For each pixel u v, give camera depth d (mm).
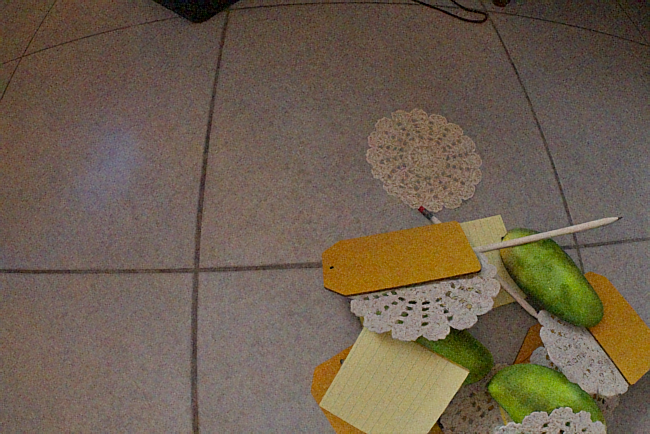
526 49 588
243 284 429
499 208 465
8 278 424
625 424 348
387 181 477
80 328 403
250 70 554
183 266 436
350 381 358
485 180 481
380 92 536
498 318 411
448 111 524
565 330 365
